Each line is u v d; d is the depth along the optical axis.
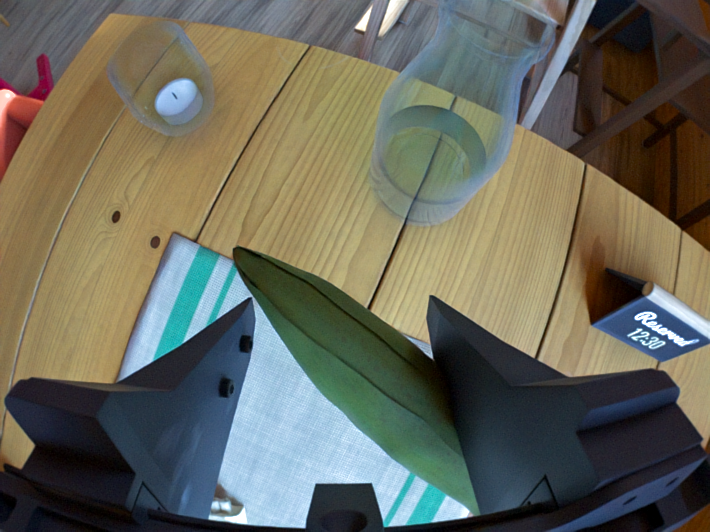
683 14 0.336
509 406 0.071
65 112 0.267
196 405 0.080
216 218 0.248
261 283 0.118
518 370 0.076
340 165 0.253
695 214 0.683
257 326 0.235
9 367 0.229
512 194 0.250
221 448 0.093
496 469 0.075
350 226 0.246
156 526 0.050
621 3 0.952
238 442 0.222
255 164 0.254
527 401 0.064
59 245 0.246
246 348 0.107
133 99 0.266
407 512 0.213
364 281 0.240
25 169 0.259
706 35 0.331
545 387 0.059
